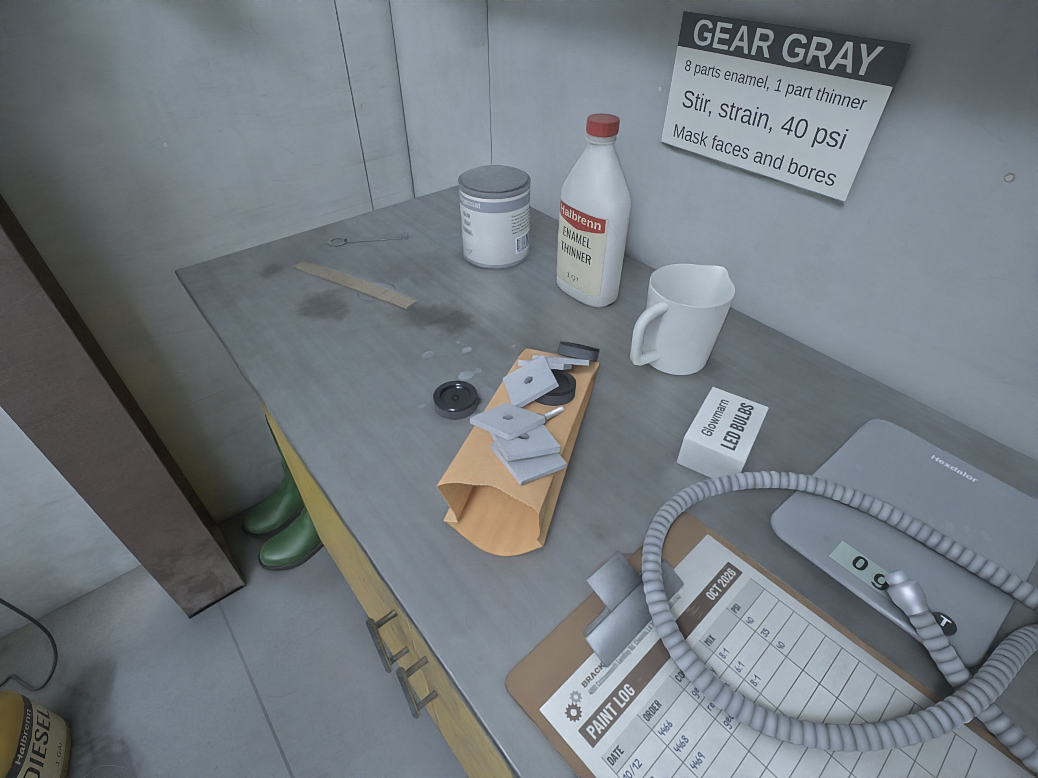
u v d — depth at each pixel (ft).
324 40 3.562
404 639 2.803
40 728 3.508
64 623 4.400
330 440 1.916
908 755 1.196
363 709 3.931
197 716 3.898
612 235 2.282
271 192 3.847
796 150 2.025
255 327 2.423
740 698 1.235
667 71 2.331
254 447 4.900
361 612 4.467
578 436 1.930
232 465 4.850
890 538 1.554
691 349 2.068
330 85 3.728
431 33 3.480
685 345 2.055
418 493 1.745
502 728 1.249
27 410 2.887
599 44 2.538
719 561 1.548
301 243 3.017
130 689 4.032
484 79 3.272
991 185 1.663
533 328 2.417
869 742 1.158
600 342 2.340
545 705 1.271
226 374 4.355
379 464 1.834
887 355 2.121
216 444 4.633
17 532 3.957
